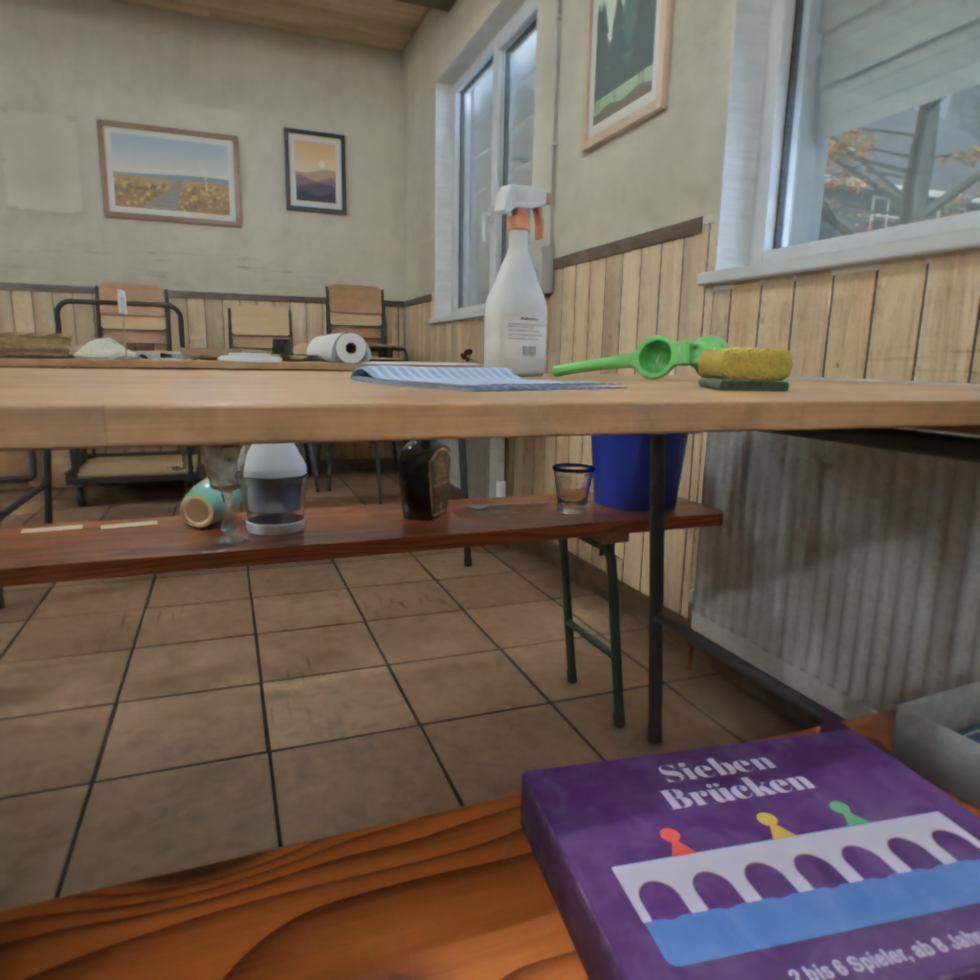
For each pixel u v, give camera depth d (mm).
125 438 343
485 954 358
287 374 892
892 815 415
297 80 4034
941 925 334
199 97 3876
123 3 3675
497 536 1241
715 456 1550
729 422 477
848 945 321
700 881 359
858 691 1221
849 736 502
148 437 347
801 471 1315
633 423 449
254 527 1171
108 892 394
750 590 1461
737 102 1600
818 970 308
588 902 345
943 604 1064
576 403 432
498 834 448
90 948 357
